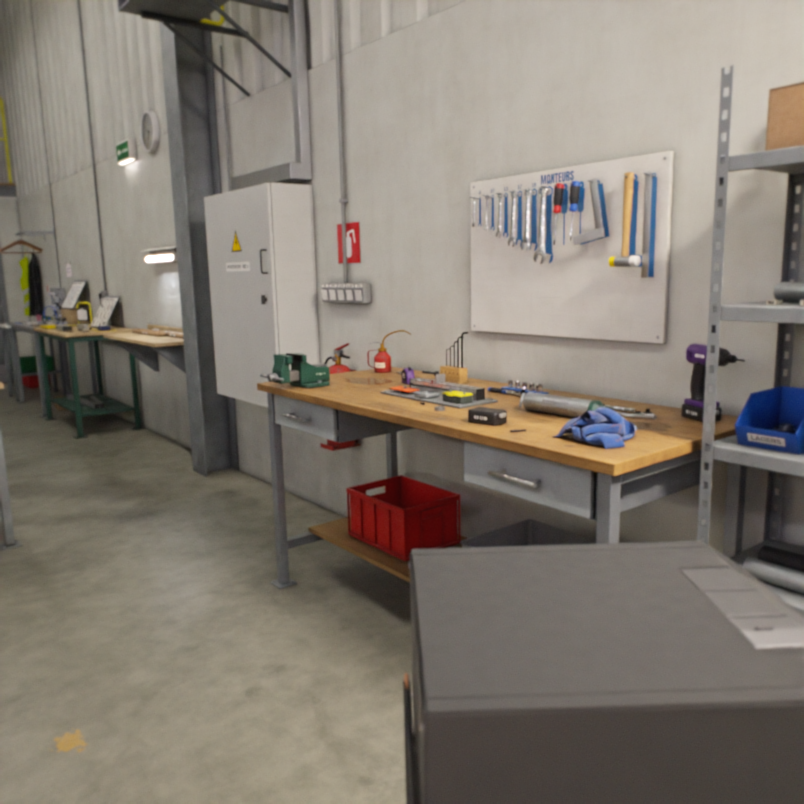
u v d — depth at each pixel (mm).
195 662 2590
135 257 6261
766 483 2174
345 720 2234
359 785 1949
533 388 2682
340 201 3674
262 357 4043
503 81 2779
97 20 6259
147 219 5922
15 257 9610
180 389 5824
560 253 2644
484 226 2873
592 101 2481
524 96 2709
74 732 2207
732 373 2214
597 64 2447
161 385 6156
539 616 657
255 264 3969
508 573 751
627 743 524
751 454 1760
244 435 4993
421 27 3098
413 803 632
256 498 4476
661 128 2295
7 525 3736
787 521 2139
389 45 3277
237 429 5070
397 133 3311
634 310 2432
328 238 3865
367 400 2605
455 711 518
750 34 2048
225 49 4581
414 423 2263
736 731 524
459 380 2936
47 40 7539
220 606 3025
